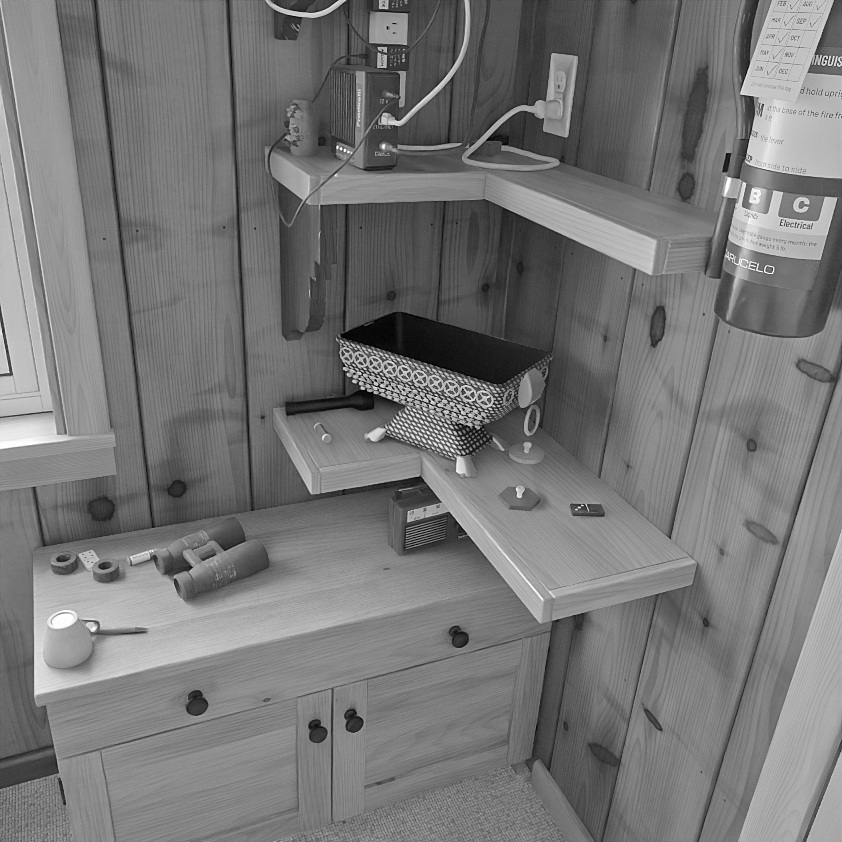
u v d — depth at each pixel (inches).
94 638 47.29
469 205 56.87
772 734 40.32
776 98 28.10
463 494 48.56
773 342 37.02
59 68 43.41
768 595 39.44
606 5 44.69
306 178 42.30
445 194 45.34
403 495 55.61
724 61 37.55
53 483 53.18
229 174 49.71
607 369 48.99
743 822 43.13
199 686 47.84
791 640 38.37
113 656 46.09
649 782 50.58
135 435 54.49
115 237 48.71
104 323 50.58
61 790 47.12
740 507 40.30
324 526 58.75
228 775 52.30
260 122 49.11
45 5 41.97
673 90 40.81
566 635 57.61
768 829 40.55
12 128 44.24
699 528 43.27
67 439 51.88
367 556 55.82
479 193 46.13
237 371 55.37
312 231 45.38
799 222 29.39
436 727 58.28
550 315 54.07
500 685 59.08
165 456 55.95
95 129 45.86
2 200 49.06
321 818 57.06
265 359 55.78
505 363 52.58
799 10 27.40
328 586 52.70
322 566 54.55
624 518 47.19
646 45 42.18
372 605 51.26
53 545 54.99
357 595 52.05
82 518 55.50
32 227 46.69
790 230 29.60
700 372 41.66
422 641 53.51
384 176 43.53
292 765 54.19
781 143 28.85
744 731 42.14
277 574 53.52
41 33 42.42
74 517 55.24
